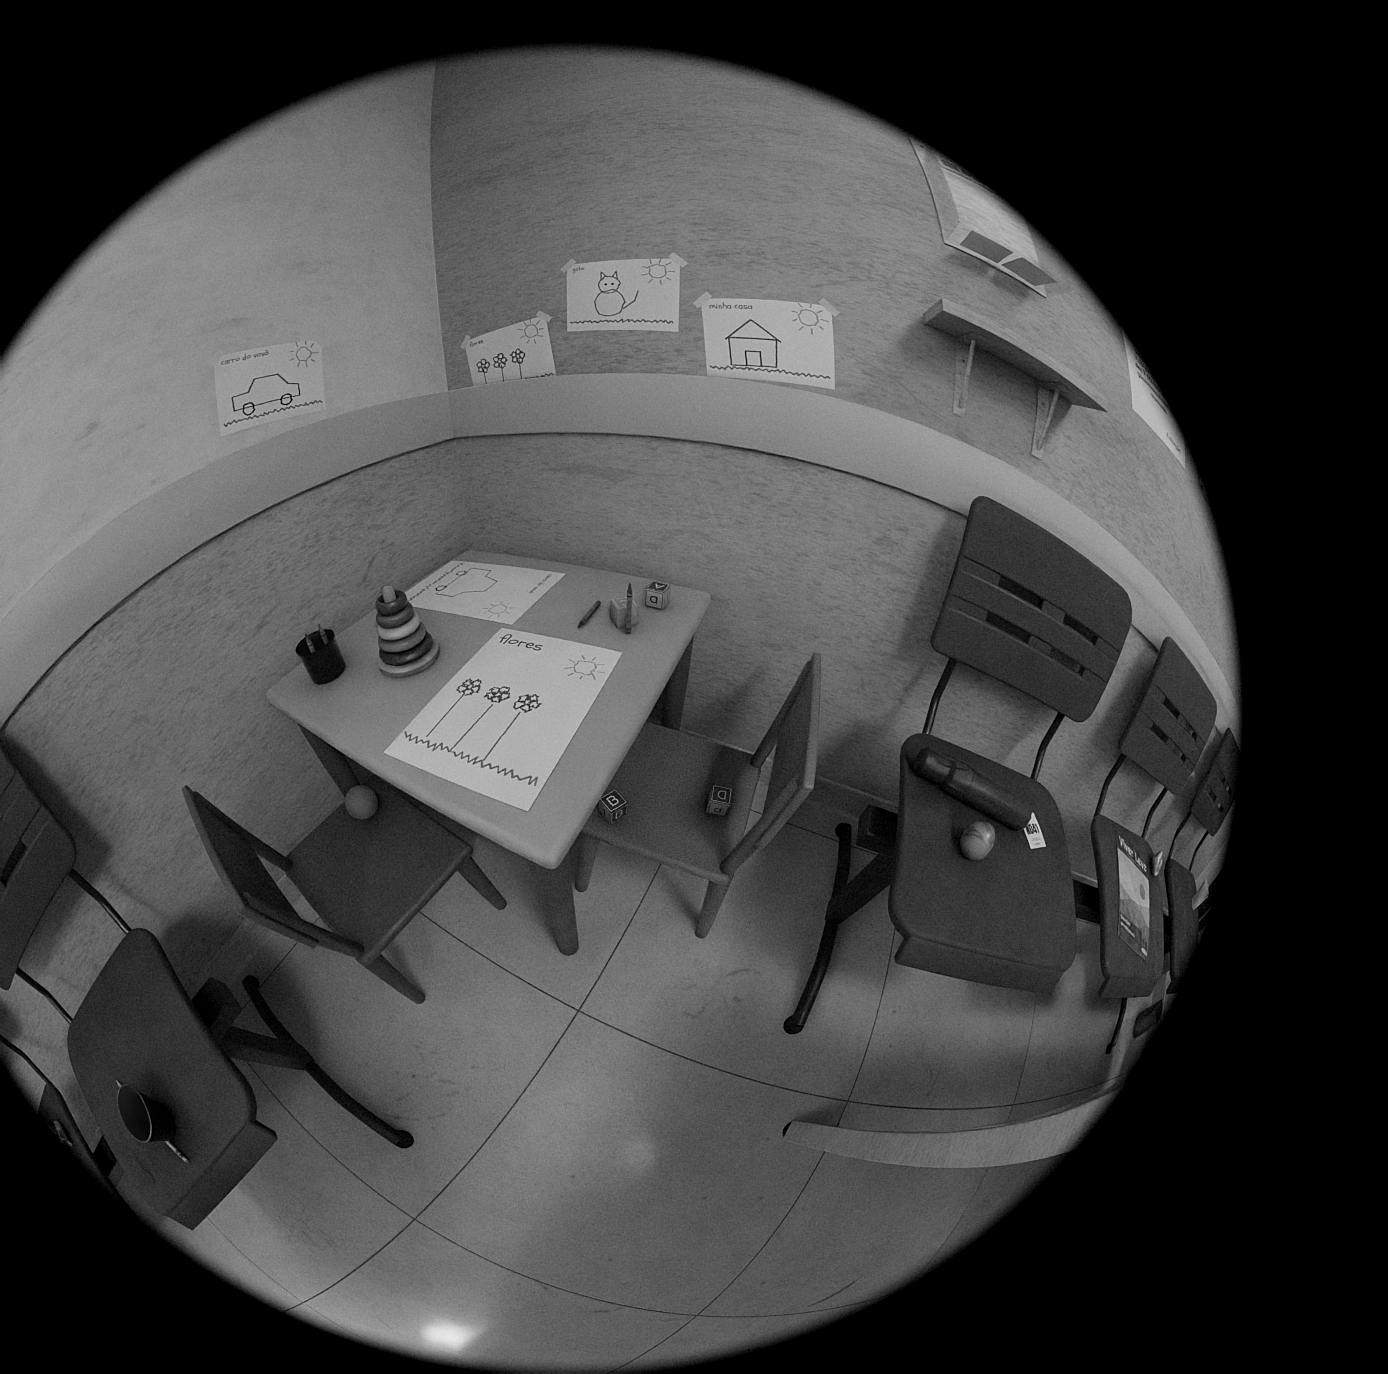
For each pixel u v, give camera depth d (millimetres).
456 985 701
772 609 738
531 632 675
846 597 637
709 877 592
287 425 492
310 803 818
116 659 369
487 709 546
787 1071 513
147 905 451
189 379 293
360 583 777
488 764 478
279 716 697
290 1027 585
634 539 800
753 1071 529
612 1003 670
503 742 502
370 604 819
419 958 741
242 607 562
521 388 668
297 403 484
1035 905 285
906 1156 139
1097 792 400
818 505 568
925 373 314
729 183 218
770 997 636
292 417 492
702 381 519
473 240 448
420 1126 470
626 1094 530
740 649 833
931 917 337
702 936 741
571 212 357
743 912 782
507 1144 456
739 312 410
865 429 433
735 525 674
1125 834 257
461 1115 497
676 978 696
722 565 739
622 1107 511
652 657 610
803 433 495
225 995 354
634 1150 440
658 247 372
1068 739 437
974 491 375
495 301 552
